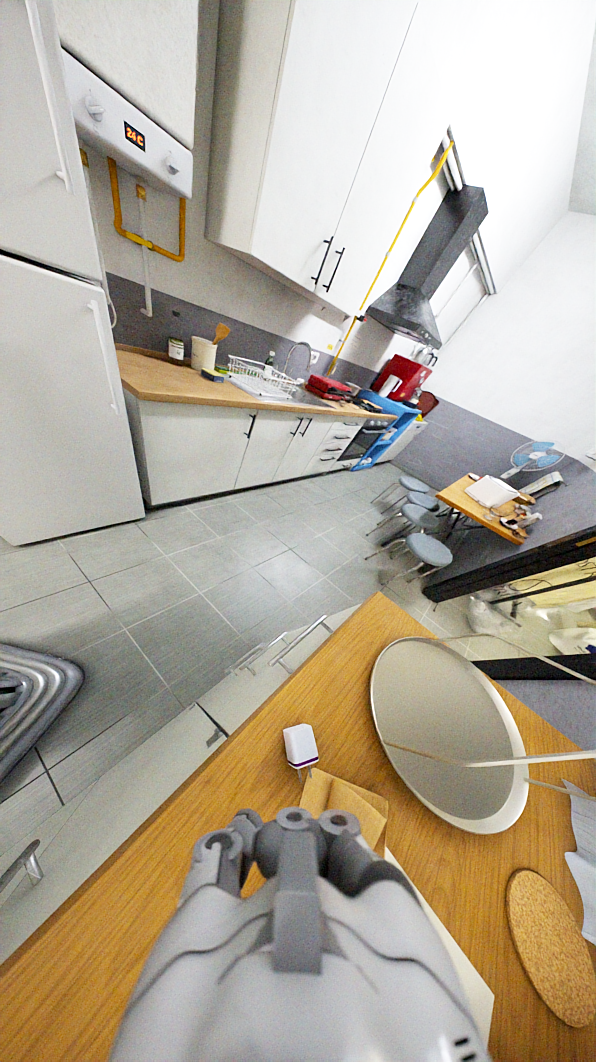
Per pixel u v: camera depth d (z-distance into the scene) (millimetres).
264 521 1799
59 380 681
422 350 2203
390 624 467
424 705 369
